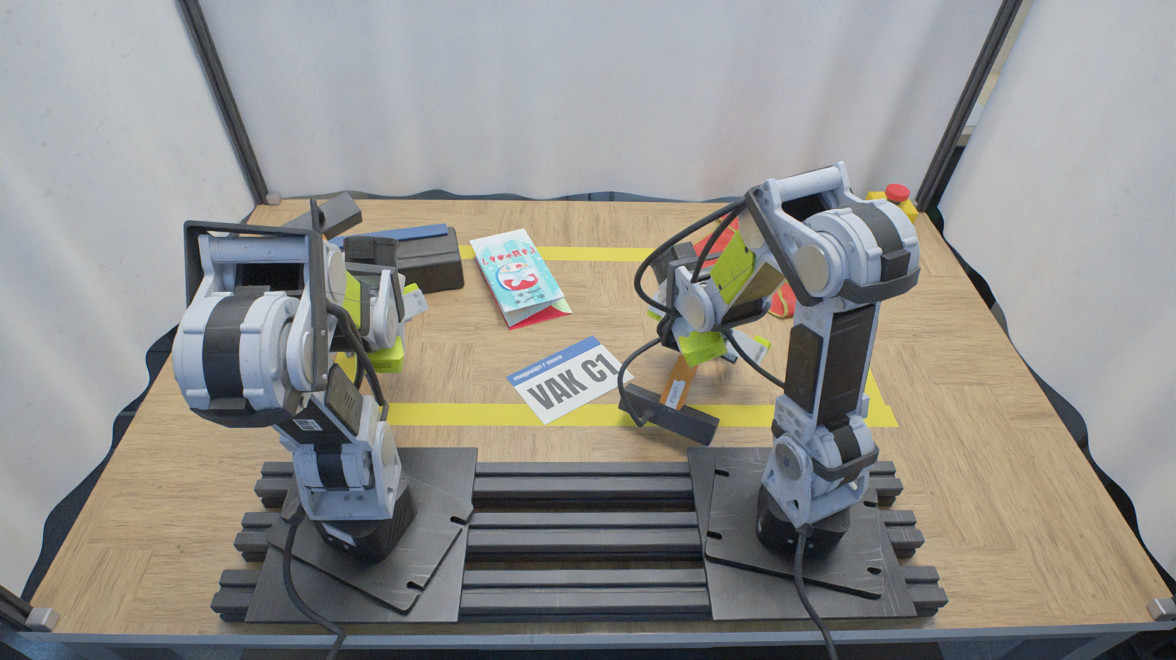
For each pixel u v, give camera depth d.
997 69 1.620
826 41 0.998
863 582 0.642
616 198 1.359
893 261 0.456
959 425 0.853
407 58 1.028
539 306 0.966
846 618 0.628
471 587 0.652
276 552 0.658
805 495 0.587
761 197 0.521
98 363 0.786
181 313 0.952
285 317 0.403
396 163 1.145
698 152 1.134
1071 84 0.867
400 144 1.121
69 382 0.740
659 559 0.707
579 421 0.843
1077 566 0.717
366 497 0.621
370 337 0.583
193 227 0.429
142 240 0.860
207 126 1.013
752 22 0.980
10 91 0.662
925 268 1.085
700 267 0.637
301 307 0.413
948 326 0.987
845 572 0.649
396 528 0.649
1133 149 0.754
